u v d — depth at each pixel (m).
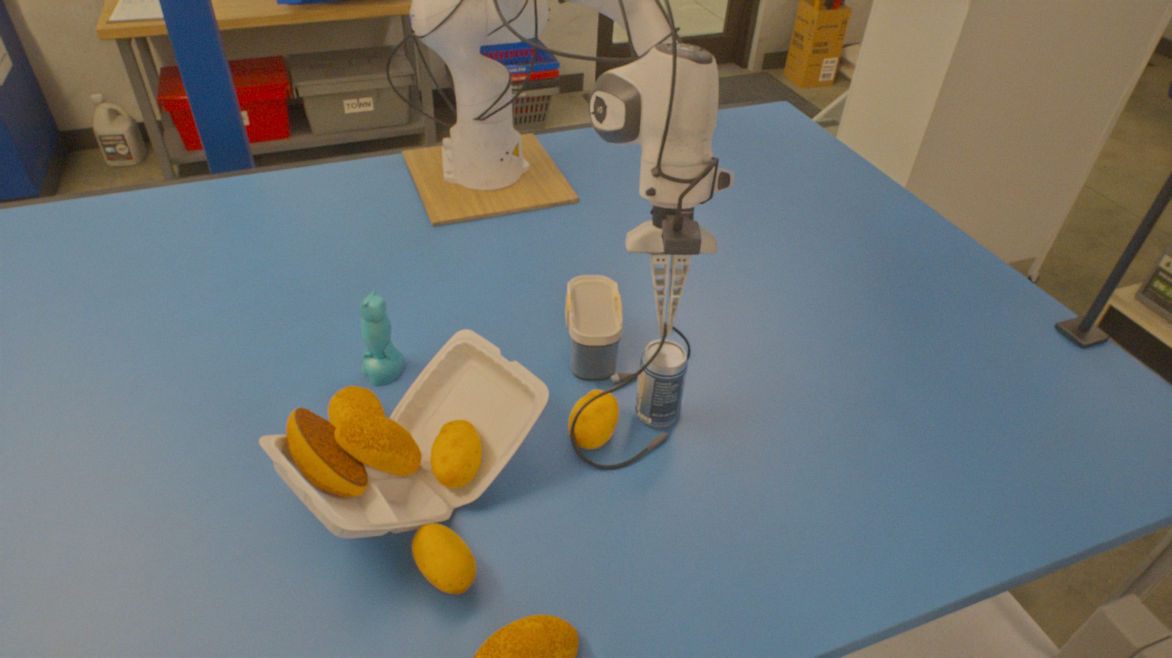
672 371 1.017
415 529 0.948
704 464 1.043
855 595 0.898
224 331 1.221
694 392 1.150
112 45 3.177
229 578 0.888
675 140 0.887
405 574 0.900
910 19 2.109
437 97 3.803
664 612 0.874
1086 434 1.109
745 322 1.282
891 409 1.136
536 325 1.258
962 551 0.949
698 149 0.895
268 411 1.092
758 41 4.243
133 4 2.803
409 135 3.596
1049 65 2.150
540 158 1.678
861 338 1.260
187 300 1.278
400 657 0.823
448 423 1.008
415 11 1.345
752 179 1.661
